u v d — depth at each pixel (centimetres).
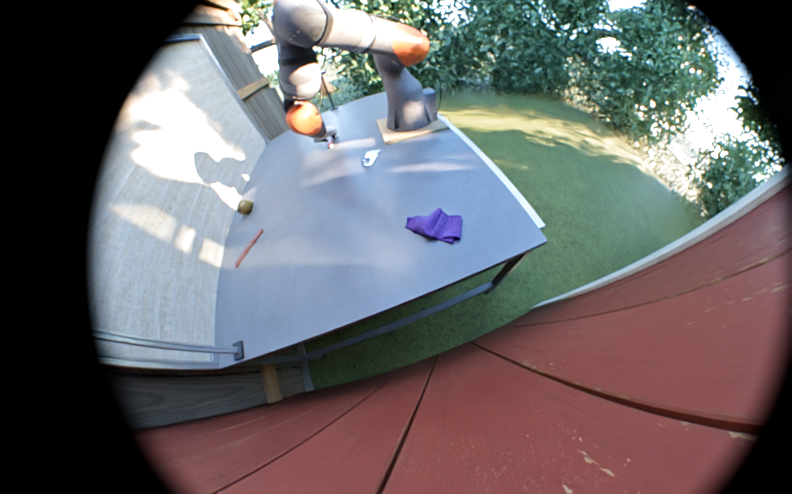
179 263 24.4
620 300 26.3
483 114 218.1
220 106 35.2
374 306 40.0
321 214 51.7
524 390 17.5
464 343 98.8
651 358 8.4
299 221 51.1
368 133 72.3
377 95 101.7
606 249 125.7
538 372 21.3
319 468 9.5
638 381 7.6
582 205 144.9
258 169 71.7
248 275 43.2
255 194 60.9
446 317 108.0
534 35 166.7
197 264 32.8
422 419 19.6
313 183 58.8
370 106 90.6
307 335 36.7
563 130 211.9
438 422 17.5
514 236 47.0
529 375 20.9
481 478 6.9
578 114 260.3
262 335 35.7
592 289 53.9
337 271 43.6
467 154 61.8
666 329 9.6
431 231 45.4
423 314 86.8
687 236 20.6
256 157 76.3
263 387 56.4
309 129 45.8
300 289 41.5
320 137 59.7
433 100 62.8
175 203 22.2
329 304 40.1
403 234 47.5
